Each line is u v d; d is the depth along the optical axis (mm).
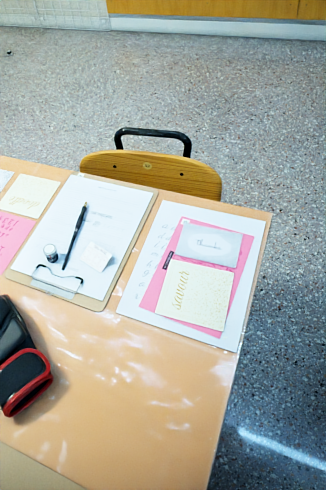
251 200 1961
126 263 967
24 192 1184
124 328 864
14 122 2732
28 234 1080
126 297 907
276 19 2748
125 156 1195
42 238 1055
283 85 2479
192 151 2250
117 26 3289
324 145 2105
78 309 912
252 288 870
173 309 866
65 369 829
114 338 853
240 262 911
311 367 1440
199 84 2638
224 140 2261
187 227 997
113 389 788
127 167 1216
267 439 1325
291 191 1953
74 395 793
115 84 2811
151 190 1099
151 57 2953
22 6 3560
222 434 1357
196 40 2994
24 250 1040
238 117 2364
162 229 1009
